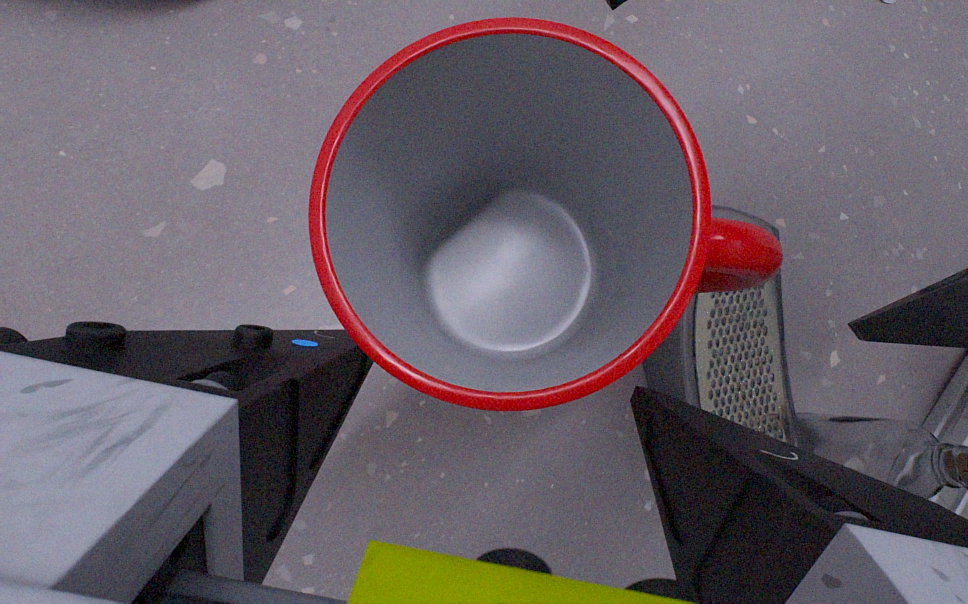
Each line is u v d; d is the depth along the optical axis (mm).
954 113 395
